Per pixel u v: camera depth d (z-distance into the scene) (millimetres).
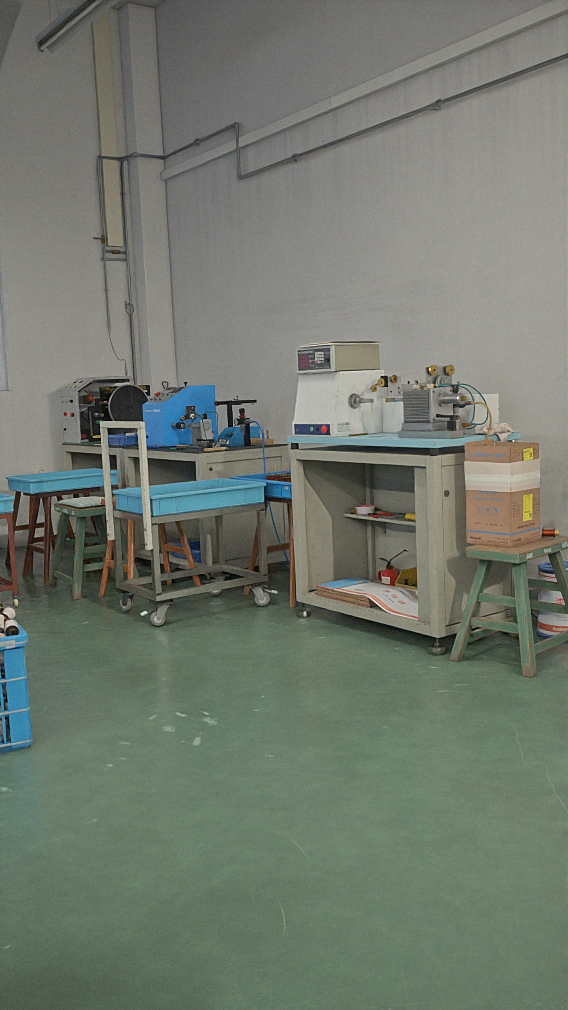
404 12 4852
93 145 6794
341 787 2458
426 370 4145
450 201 4742
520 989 1617
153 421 5601
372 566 4517
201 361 6847
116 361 7029
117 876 2058
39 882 2048
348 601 4065
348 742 2764
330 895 1942
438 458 3515
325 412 4054
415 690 3199
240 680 3397
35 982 1698
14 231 6507
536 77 4246
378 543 4497
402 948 1749
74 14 4984
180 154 6763
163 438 5525
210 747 2775
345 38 5232
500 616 3789
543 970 1666
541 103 4240
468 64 4552
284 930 1825
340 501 4403
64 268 6738
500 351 4590
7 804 2449
